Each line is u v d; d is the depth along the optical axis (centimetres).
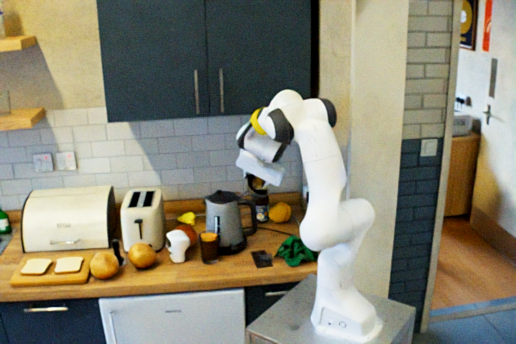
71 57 213.2
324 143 139.8
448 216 434.9
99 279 185.0
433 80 239.6
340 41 169.1
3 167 223.5
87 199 213.2
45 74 213.8
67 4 205.7
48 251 205.3
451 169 417.9
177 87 192.2
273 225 226.7
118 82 188.4
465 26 424.3
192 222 226.7
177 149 232.4
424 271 275.4
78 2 206.2
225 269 191.7
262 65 193.9
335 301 147.5
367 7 148.4
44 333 187.5
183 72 190.7
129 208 200.0
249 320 197.6
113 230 217.8
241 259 198.6
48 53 211.1
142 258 188.5
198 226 227.0
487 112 375.4
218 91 194.9
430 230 267.1
